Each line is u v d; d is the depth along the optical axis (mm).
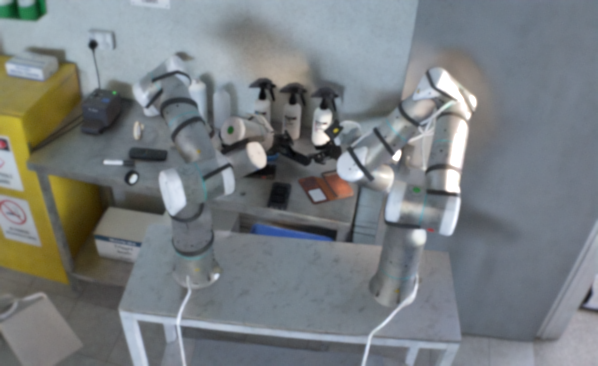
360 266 1967
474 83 1992
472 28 1866
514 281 2564
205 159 1672
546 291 2572
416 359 2722
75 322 2744
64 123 2485
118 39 2470
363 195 2744
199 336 2749
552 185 2201
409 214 1612
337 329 1760
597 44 1810
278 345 2743
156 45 2453
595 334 2870
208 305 1797
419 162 2244
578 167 2127
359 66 2330
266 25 2297
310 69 2384
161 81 1802
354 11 2186
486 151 2159
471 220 2382
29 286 2887
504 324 2760
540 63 1896
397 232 1665
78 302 2840
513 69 1930
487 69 1949
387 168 2010
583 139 2048
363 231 2887
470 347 2788
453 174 1648
